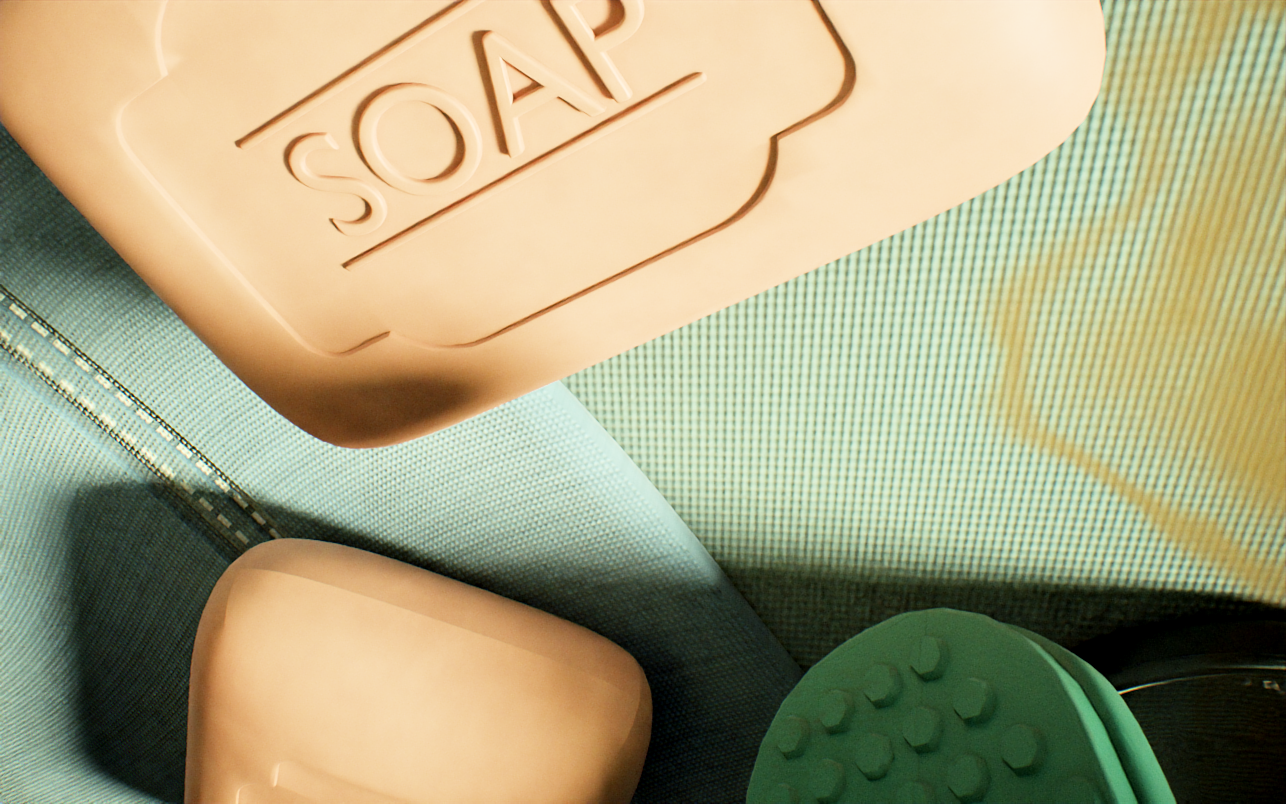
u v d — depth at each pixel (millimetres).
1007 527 144
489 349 108
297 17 92
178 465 168
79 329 156
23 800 235
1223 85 109
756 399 141
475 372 110
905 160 91
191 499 171
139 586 186
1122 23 108
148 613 190
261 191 102
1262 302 120
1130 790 68
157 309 150
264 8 93
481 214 99
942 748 76
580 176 95
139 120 100
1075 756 69
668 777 182
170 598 186
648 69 89
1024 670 75
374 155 97
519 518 157
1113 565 144
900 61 85
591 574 160
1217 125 111
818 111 89
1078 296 124
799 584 157
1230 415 127
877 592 155
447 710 144
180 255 107
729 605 158
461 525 160
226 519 172
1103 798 67
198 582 182
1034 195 119
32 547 187
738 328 136
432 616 150
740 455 147
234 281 107
